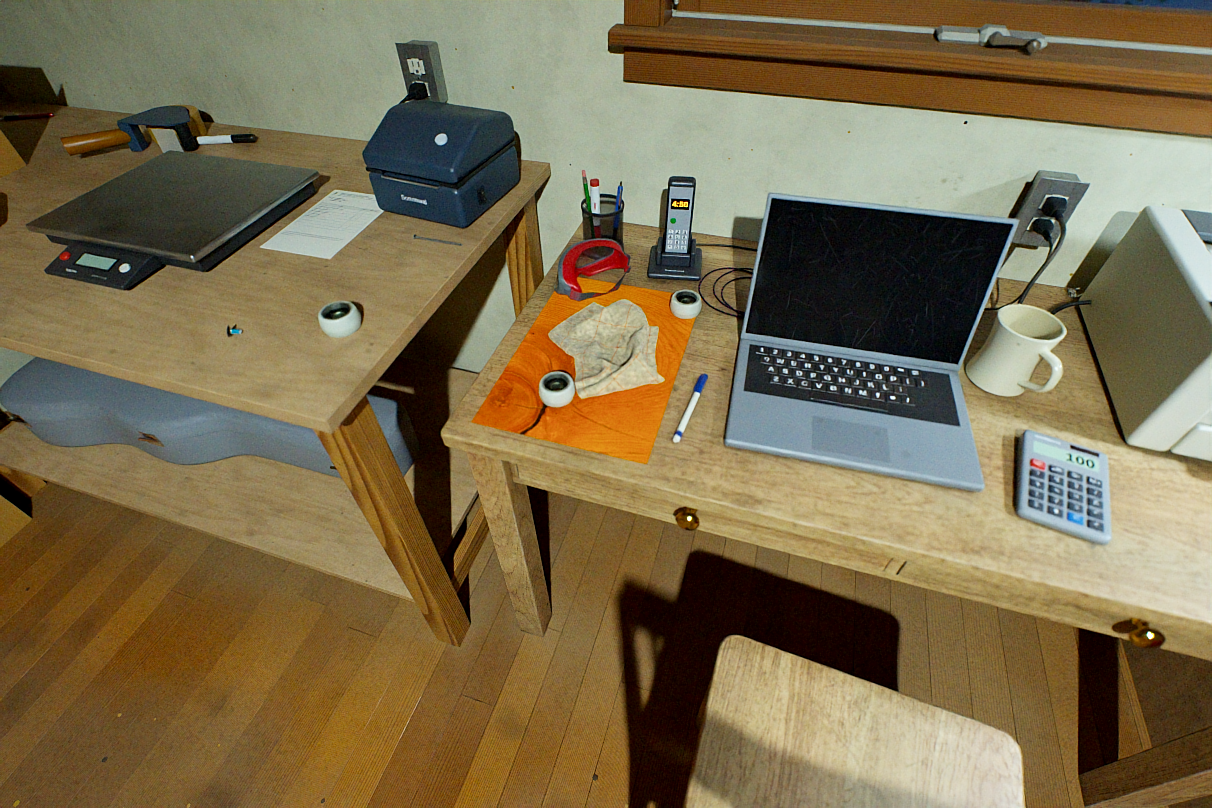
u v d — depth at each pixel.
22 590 1.451
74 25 1.300
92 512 1.613
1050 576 0.651
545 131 1.141
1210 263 0.746
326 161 1.193
